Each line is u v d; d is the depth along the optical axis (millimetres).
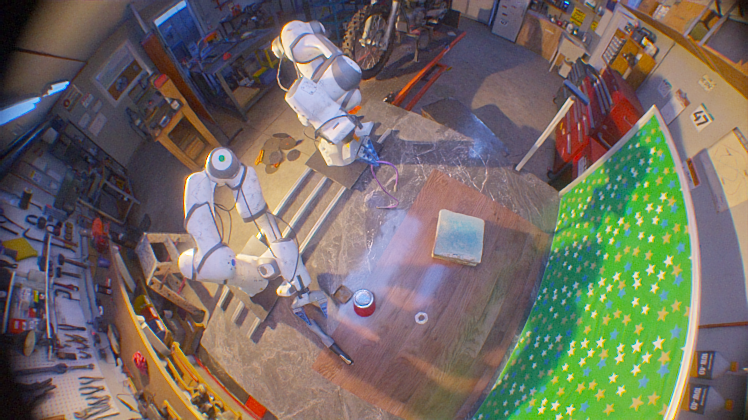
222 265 515
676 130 483
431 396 701
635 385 148
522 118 2335
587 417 211
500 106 2394
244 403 1131
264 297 829
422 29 2298
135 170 2195
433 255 897
